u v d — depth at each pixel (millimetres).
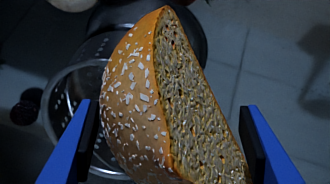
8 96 615
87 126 159
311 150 582
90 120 163
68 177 132
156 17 164
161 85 155
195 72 175
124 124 159
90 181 651
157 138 152
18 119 599
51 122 547
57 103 559
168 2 533
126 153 162
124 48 164
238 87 562
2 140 645
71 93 586
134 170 163
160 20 165
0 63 596
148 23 164
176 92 161
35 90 605
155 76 153
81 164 147
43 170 133
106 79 167
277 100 561
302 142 579
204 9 530
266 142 152
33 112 599
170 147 150
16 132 636
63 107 570
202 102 173
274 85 554
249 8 522
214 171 167
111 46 528
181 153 153
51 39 573
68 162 138
